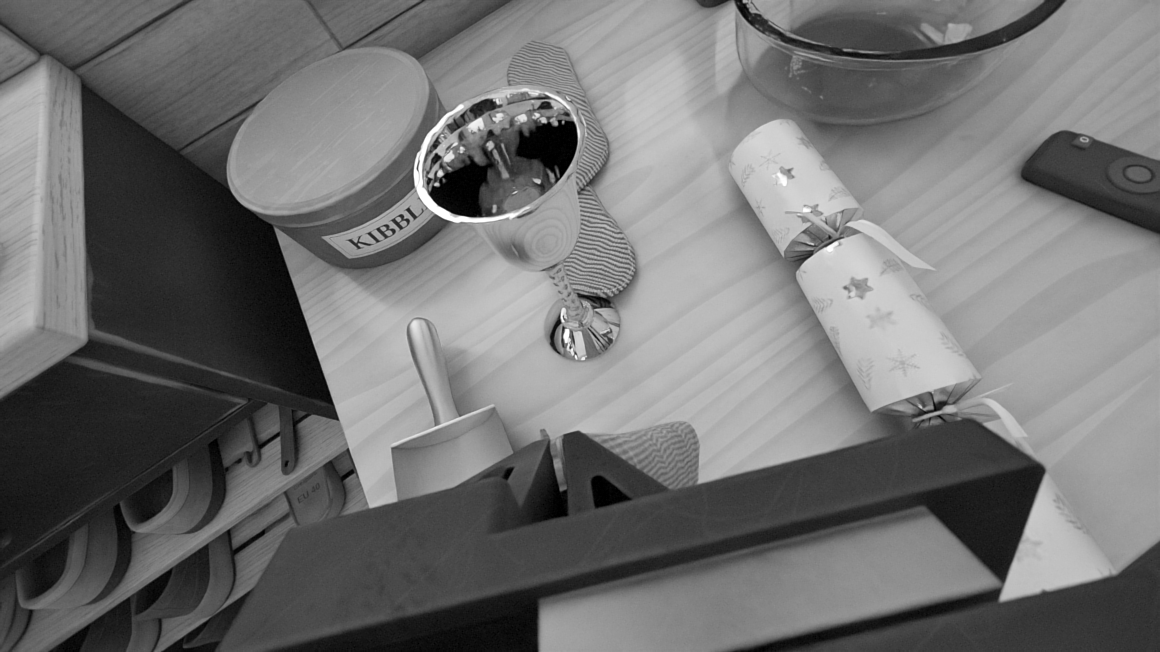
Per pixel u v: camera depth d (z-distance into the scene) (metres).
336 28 0.446
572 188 0.172
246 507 0.480
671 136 0.376
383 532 0.053
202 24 0.391
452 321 0.347
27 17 0.336
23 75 0.341
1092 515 0.218
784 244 0.280
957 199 0.299
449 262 0.372
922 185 0.309
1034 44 0.336
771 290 0.301
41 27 0.344
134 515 0.448
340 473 0.693
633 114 0.396
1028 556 0.179
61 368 0.247
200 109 0.435
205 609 0.620
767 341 0.288
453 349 0.337
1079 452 0.229
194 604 0.607
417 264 0.379
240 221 0.477
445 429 0.281
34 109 0.312
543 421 0.298
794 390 0.272
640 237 0.341
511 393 0.311
